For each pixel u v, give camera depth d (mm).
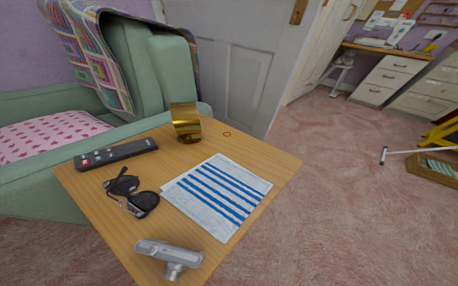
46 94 632
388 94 1831
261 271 664
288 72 655
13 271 598
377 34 1894
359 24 1924
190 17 748
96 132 567
